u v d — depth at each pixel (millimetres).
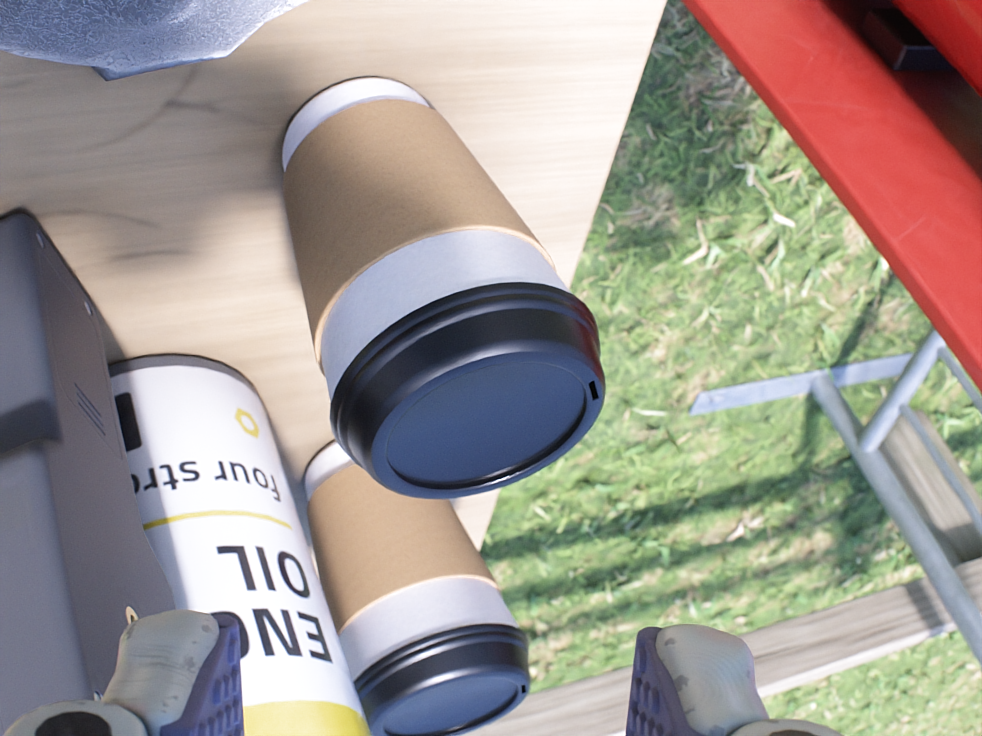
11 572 229
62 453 259
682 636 136
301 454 444
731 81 1255
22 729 112
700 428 1808
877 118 626
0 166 299
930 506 1910
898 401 1641
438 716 406
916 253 553
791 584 2432
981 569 1789
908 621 1697
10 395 270
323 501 429
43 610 223
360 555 406
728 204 1415
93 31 258
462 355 252
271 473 370
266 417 402
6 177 302
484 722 418
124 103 299
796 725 120
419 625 385
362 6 303
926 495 1925
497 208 284
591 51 343
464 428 275
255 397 395
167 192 327
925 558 1621
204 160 323
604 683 1541
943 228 571
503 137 358
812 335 1720
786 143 1366
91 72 288
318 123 309
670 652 133
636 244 1412
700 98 1249
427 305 255
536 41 333
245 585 327
